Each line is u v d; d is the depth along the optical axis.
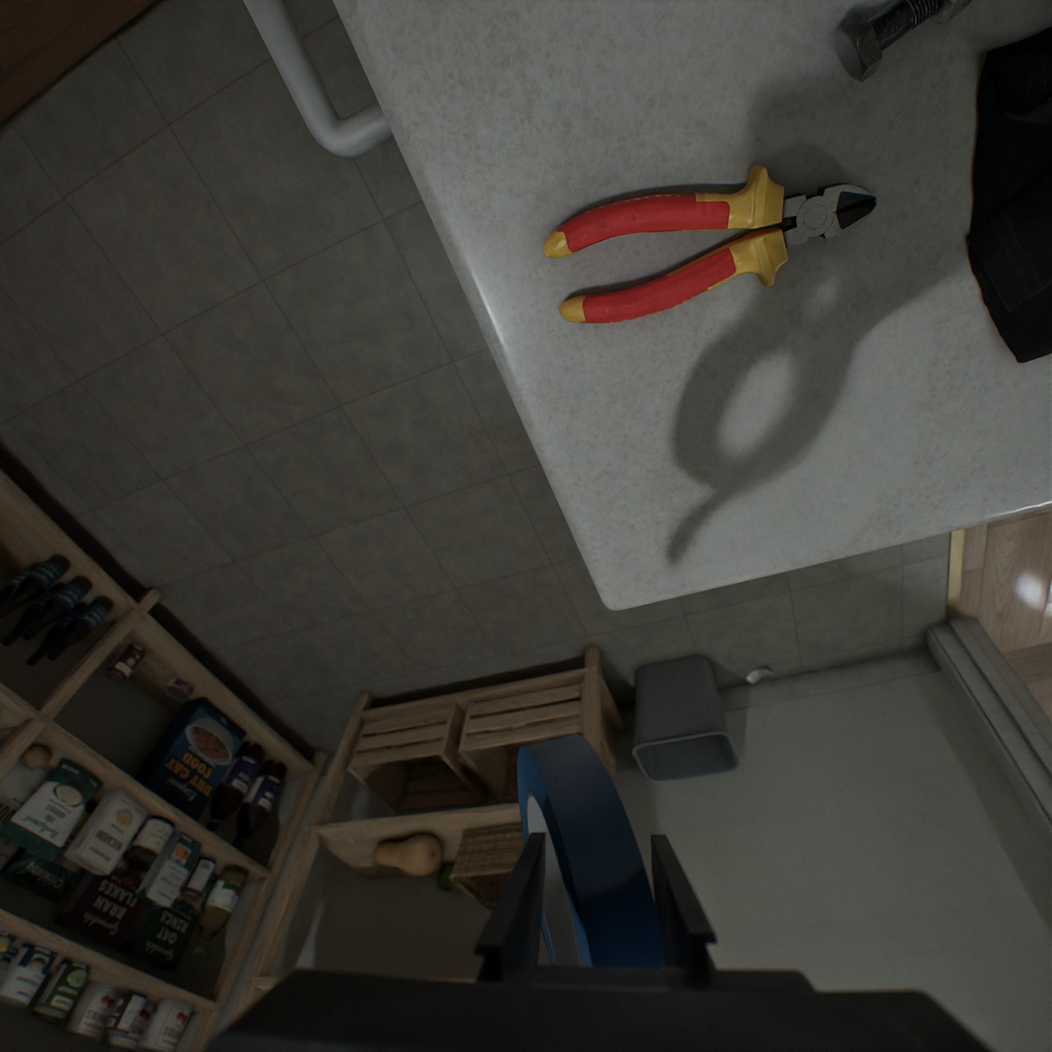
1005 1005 0.974
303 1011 0.068
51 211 1.041
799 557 0.392
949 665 1.456
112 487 1.457
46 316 1.175
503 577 1.557
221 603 1.705
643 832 1.523
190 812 1.685
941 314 0.287
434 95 0.245
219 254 1.080
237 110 0.928
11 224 1.058
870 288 0.282
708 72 0.233
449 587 1.594
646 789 1.622
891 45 0.221
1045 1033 0.923
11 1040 1.268
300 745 2.181
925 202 0.256
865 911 1.185
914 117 0.236
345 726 2.070
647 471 0.358
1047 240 0.256
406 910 1.586
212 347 1.201
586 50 0.231
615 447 0.349
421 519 1.453
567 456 0.355
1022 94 0.221
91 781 1.419
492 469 1.348
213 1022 1.465
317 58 0.879
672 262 0.282
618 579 0.415
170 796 1.638
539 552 1.494
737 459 0.348
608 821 0.146
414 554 1.528
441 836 1.478
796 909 1.240
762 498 0.364
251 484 1.421
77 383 1.272
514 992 0.075
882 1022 0.065
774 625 1.602
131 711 1.816
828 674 1.680
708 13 0.221
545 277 0.291
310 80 0.258
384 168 0.975
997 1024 0.959
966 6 0.202
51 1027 1.353
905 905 1.164
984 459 0.336
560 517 1.420
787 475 0.353
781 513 0.371
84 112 0.935
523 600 1.606
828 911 1.213
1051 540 1.360
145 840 1.494
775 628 1.610
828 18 0.218
